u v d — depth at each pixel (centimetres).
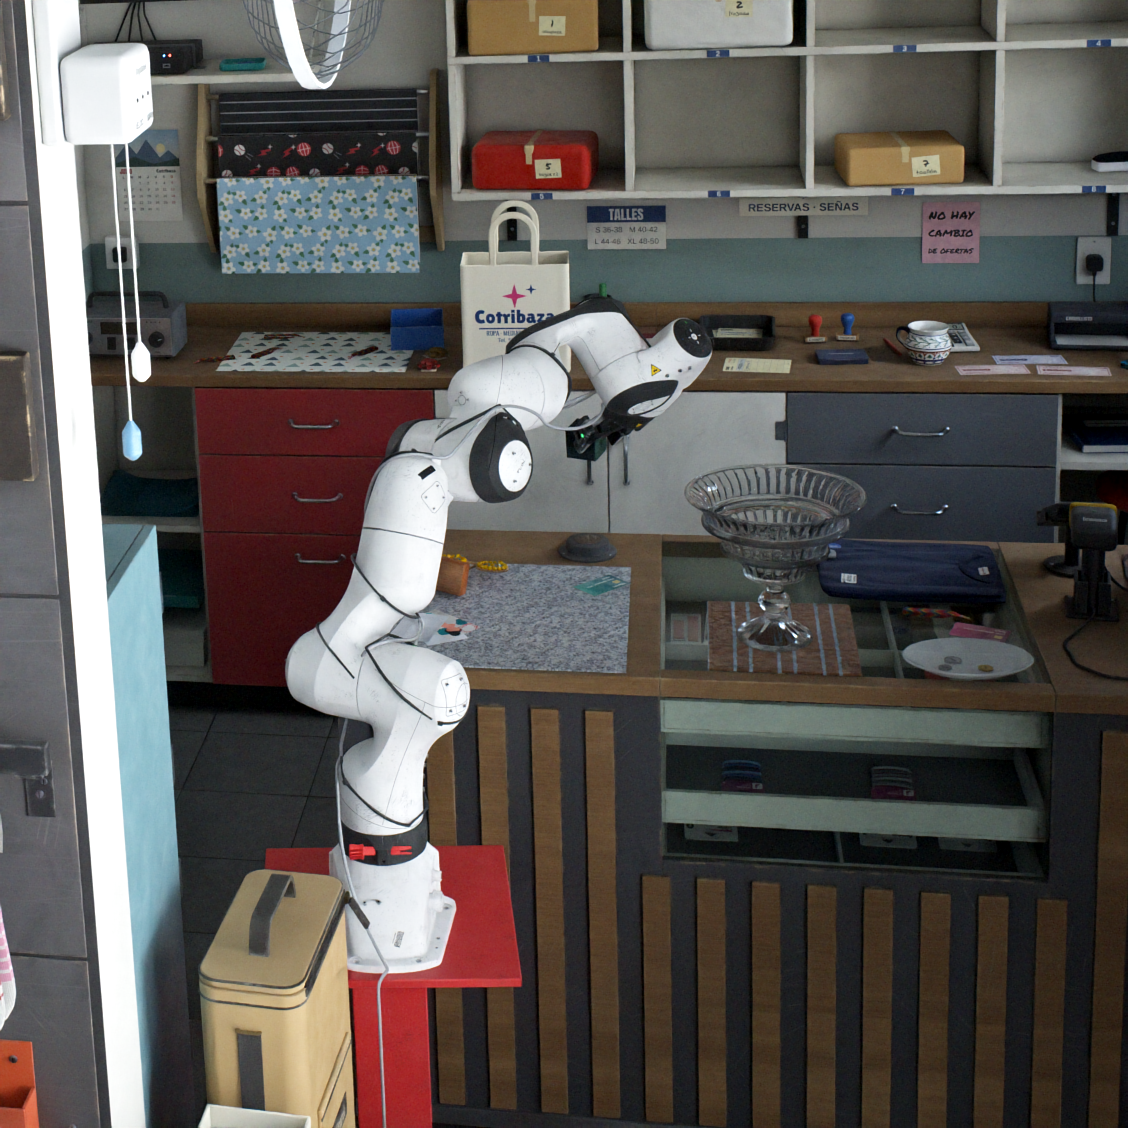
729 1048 349.6
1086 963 332.8
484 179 513.0
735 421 492.2
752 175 511.8
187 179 555.4
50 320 195.0
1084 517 347.3
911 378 481.7
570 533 398.4
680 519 500.4
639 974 350.2
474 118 534.1
